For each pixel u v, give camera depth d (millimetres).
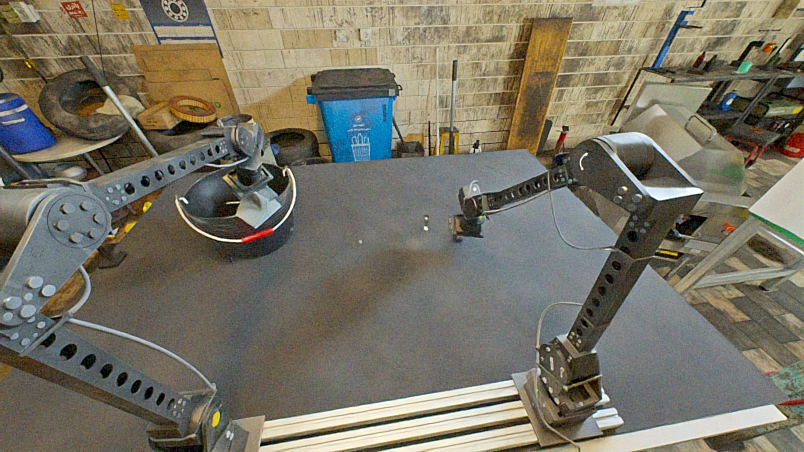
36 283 241
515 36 2540
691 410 646
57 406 654
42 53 2112
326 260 990
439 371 711
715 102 3294
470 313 833
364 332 789
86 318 823
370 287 903
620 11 2540
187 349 754
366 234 1090
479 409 622
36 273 243
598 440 607
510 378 698
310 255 1008
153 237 1079
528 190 618
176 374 706
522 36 2549
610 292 423
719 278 1690
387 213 1186
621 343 764
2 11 1937
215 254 1012
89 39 2102
